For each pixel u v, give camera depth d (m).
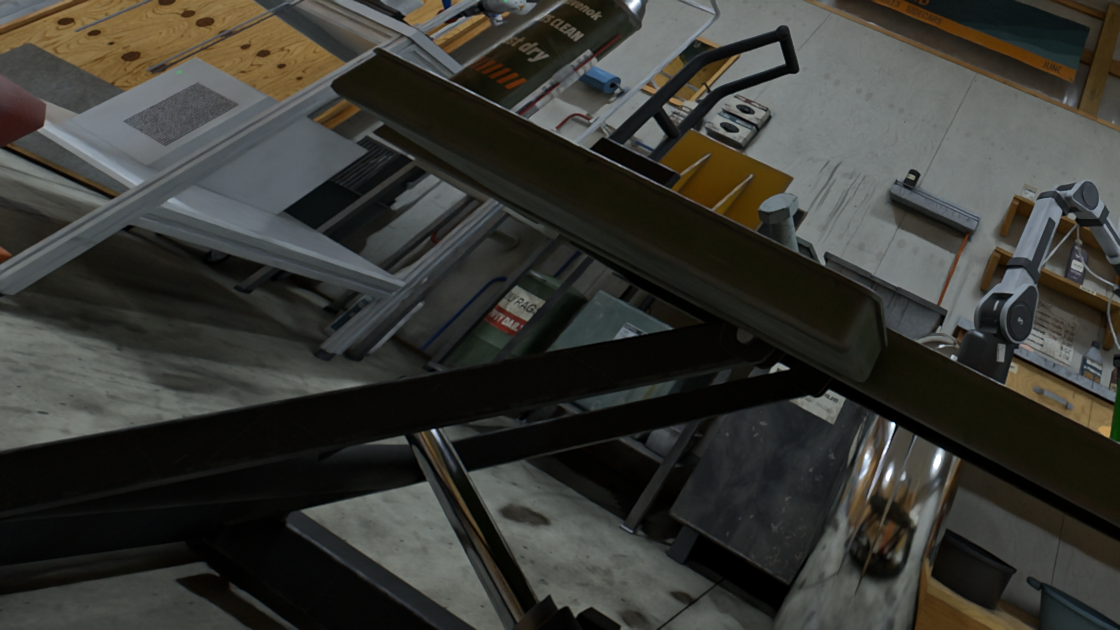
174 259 1.721
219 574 0.707
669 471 1.598
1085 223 1.040
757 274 0.329
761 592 1.569
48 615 0.558
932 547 1.335
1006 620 1.576
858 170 2.911
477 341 1.888
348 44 2.058
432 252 1.778
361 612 0.705
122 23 2.158
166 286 1.491
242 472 0.552
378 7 1.571
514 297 1.995
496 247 2.374
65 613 0.568
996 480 2.108
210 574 0.700
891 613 1.215
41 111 0.407
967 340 0.772
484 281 2.280
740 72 3.219
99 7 2.141
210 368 1.193
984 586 1.601
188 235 1.221
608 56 3.143
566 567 1.158
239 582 0.711
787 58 1.123
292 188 1.704
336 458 0.644
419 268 1.741
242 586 0.708
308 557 0.729
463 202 2.349
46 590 0.580
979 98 3.382
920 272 2.599
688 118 1.030
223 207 1.410
